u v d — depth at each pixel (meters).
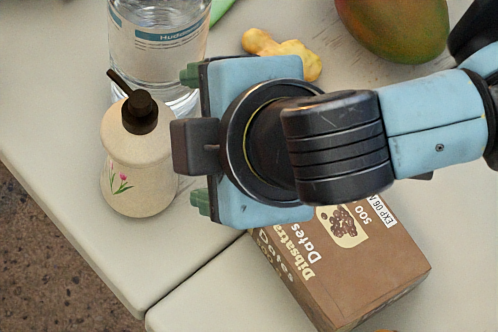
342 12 1.002
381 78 1.039
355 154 0.453
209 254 0.950
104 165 0.924
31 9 1.017
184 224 0.955
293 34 1.044
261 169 0.513
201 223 0.957
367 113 0.454
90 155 0.967
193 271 0.946
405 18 0.965
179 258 0.942
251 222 0.562
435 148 0.467
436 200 0.998
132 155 0.835
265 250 0.942
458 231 0.989
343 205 0.930
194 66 0.627
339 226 0.922
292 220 0.571
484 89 0.471
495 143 0.480
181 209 0.960
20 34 1.005
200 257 0.946
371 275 0.909
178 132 0.563
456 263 0.977
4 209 1.724
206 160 0.556
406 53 0.983
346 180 0.455
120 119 0.834
